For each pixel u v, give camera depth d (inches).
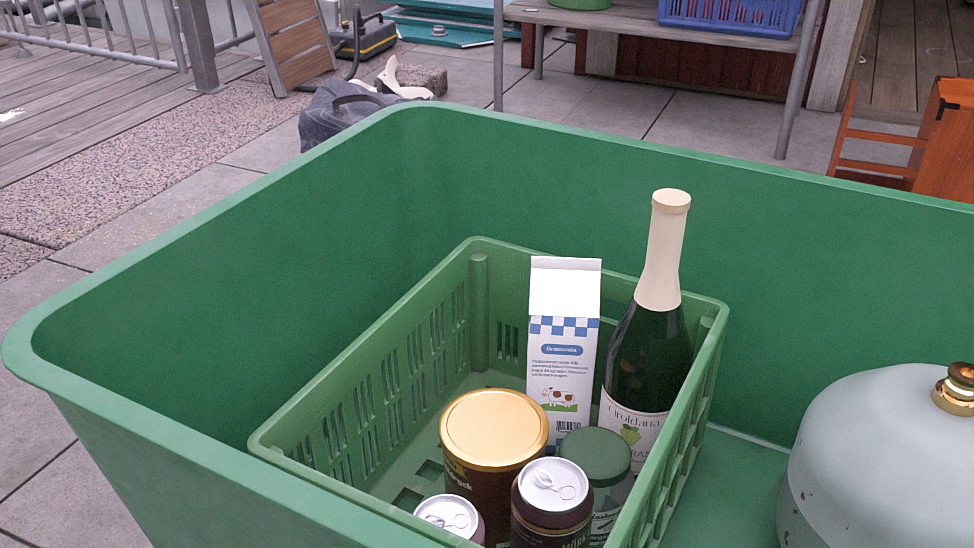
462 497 27.83
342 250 33.74
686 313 30.95
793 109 84.42
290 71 105.55
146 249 25.27
